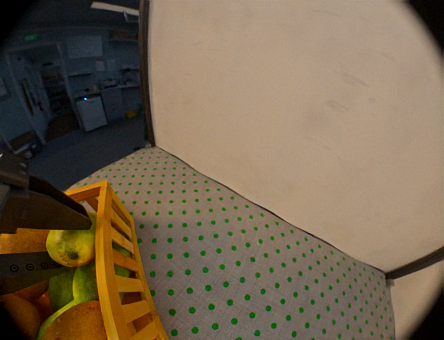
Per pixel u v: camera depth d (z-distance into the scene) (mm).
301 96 150
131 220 212
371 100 92
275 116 190
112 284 71
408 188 87
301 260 206
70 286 75
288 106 169
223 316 128
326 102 134
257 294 157
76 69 1459
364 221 161
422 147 59
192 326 111
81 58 1415
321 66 112
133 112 2920
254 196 307
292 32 107
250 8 110
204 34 167
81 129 2179
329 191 187
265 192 283
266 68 158
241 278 178
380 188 124
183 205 284
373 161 120
